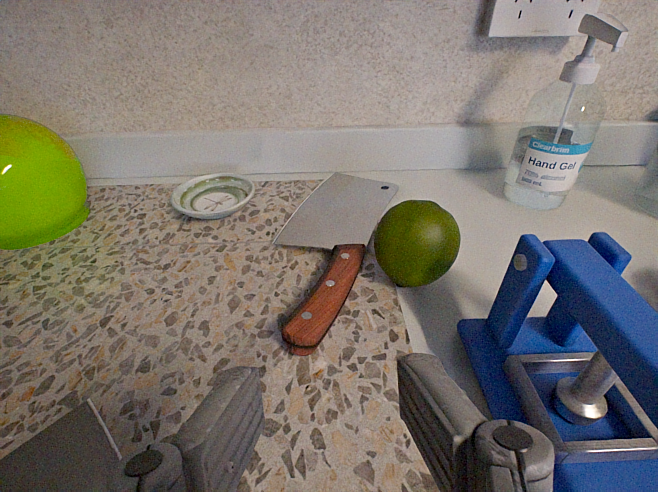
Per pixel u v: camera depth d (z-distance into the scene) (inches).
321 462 8.16
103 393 9.57
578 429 8.05
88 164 19.02
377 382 9.72
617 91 18.17
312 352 10.10
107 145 18.42
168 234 15.32
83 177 15.63
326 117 18.62
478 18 16.06
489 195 17.55
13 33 15.91
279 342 10.81
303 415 9.03
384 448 8.38
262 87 17.63
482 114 18.73
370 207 16.24
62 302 12.25
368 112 18.52
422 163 19.52
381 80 17.58
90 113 18.16
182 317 11.64
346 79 17.51
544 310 11.67
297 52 16.73
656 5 15.89
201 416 3.71
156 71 17.05
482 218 15.97
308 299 10.99
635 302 6.87
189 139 18.35
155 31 16.04
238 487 7.79
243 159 19.10
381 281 12.83
